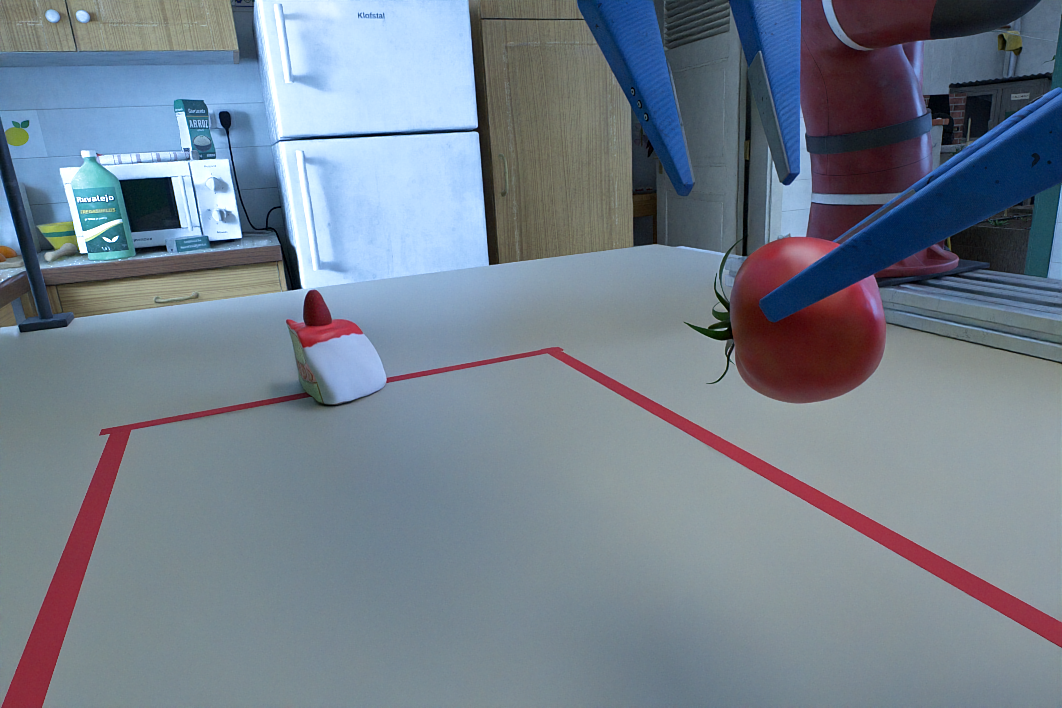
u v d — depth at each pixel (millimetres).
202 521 442
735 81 3508
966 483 431
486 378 686
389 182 2131
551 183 2515
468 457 511
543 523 415
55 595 373
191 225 2115
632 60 288
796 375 246
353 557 392
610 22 291
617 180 2611
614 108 2537
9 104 2251
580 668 298
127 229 1998
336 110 2025
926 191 195
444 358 762
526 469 486
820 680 284
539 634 321
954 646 298
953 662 289
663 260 1297
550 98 2437
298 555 397
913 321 759
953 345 699
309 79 1978
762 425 535
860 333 236
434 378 696
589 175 2564
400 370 728
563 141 2493
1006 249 4661
